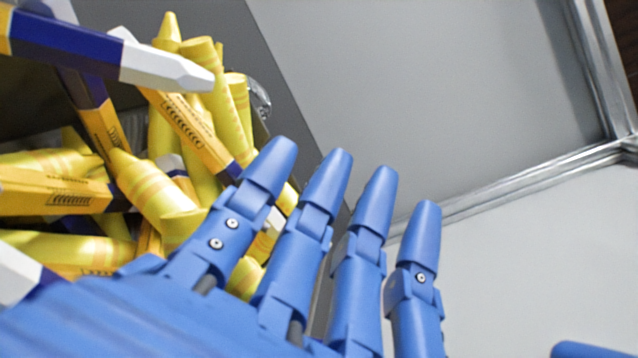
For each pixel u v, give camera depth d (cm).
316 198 10.5
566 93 62.5
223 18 51.0
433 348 8.1
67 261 10.8
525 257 49.0
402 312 9.1
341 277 9.1
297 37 68.3
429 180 71.7
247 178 9.6
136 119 23.2
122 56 9.4
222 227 7.9
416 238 11.2
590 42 56.3
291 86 71.3
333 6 65.5
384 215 11.3
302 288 7.5
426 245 11.1
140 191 11.9
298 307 7.0
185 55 15.3
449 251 60.1
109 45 9.3
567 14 58.1
